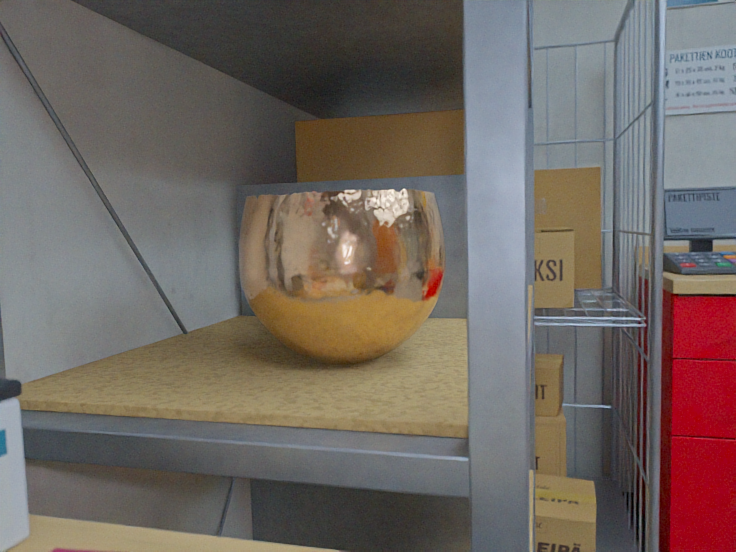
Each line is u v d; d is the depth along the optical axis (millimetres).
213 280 885
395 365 578
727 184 2014
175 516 790
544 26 2117
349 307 507
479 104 345
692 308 1520
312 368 575
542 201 2035
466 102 347
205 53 802
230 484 932
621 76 1893
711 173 2023
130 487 703
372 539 921
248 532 989
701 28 1992
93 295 645
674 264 1670
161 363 616
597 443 2200
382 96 1098
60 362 600
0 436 327
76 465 621
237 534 953
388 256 506
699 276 1578
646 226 2090
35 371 570
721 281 1488
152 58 746
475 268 354
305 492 944
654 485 1373
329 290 501
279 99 1099
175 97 793
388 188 865
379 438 406
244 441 408
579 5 2081
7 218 541
